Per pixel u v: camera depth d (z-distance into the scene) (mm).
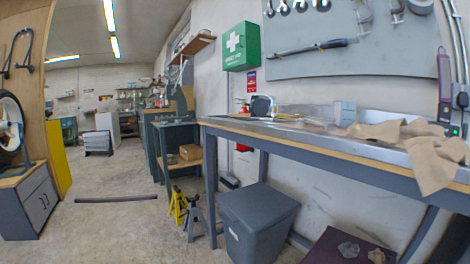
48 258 464
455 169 65
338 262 358
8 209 392
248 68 1031
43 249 502
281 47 763
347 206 587
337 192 635
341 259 366
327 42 517
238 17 1049
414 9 179
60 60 2547
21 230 450
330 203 667
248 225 570
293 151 350
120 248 798
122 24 2058
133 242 880
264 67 938
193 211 977
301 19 616
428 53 209
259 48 923
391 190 170
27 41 604
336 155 242
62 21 1254
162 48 3523
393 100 387
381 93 425
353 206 561
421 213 282
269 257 712
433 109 251
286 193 917
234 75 1211
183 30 2448
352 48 461
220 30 1282
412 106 324
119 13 1702
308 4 556
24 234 463
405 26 248
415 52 252
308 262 392
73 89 3516
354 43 447
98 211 1130
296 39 674
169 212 1241
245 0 944
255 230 544
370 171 205
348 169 242
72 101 3571
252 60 909
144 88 4863
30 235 502
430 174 99
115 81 4296
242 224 590
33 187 683
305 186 797
